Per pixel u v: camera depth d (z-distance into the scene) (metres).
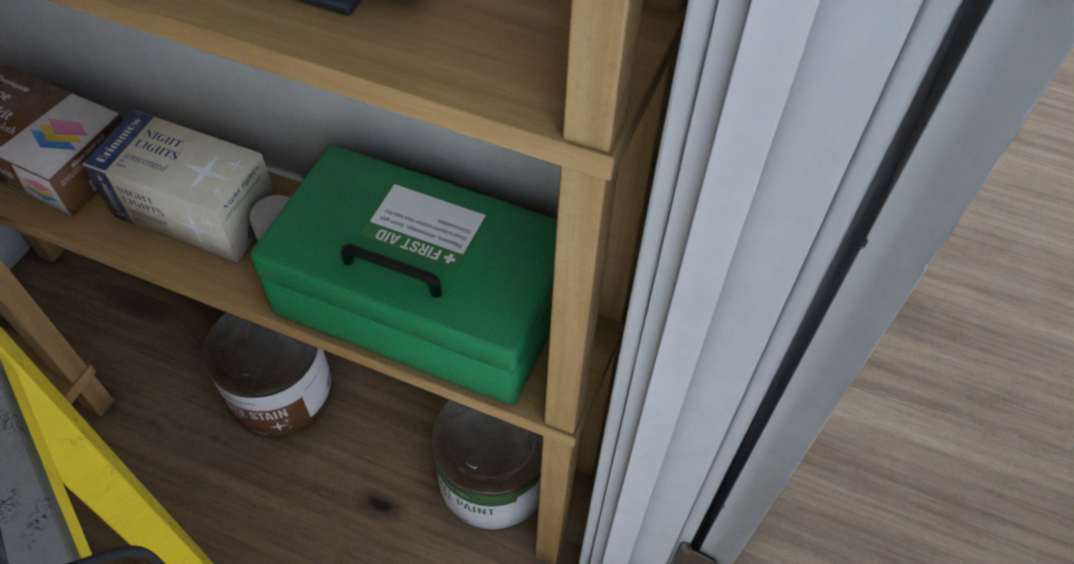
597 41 0.461
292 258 0.827
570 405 0.796
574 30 0.462
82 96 1.091
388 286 0.810
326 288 0.817
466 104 0.544
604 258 0.646
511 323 0.789
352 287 0.809
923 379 1.331
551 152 0.536
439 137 0.876
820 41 0.393
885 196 0.478
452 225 0.848
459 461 1.116
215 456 1.259
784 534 1.201
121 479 0.678
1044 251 1.462
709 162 0.460
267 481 1.239
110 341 1.360
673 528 0.884
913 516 1.216
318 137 0.959
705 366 0.633
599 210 0.567
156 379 1.325
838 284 0.551
